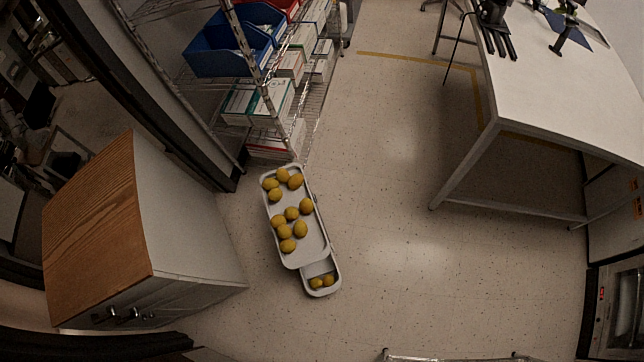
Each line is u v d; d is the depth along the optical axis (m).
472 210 1.332
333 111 1.709
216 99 1.203
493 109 0.619
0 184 0.662
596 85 0.606
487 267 1.186
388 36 2.017
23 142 1.255
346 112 1.695
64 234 0.654
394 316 1.151
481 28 0.736
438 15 2.140
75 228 0.660
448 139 1.538
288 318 1.196
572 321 0.920
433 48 1.823
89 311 0.549
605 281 0.821
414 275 1.228
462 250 1.248
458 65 1.812
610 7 0.630
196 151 1.107
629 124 0.518
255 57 0.829
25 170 1.823
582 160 1.322
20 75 2.278
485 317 1.072
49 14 0.304
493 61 0.668
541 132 0.569
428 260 1.251
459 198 1.156
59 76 2.497
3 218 0.679
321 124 1.673
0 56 1.513
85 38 0.434
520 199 1.316
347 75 1.843
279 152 1.320
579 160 1.355
